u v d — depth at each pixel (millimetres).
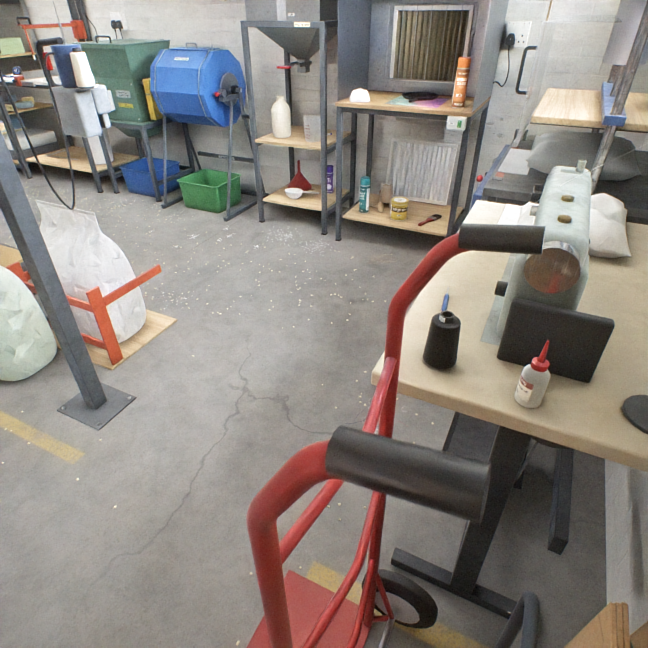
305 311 2439
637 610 1052
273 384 1975
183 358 2125
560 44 2537
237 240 3177
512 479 943
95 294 1880
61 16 3938
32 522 1457
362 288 2630
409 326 1001
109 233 3294
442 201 3199
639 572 1097
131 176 3878
